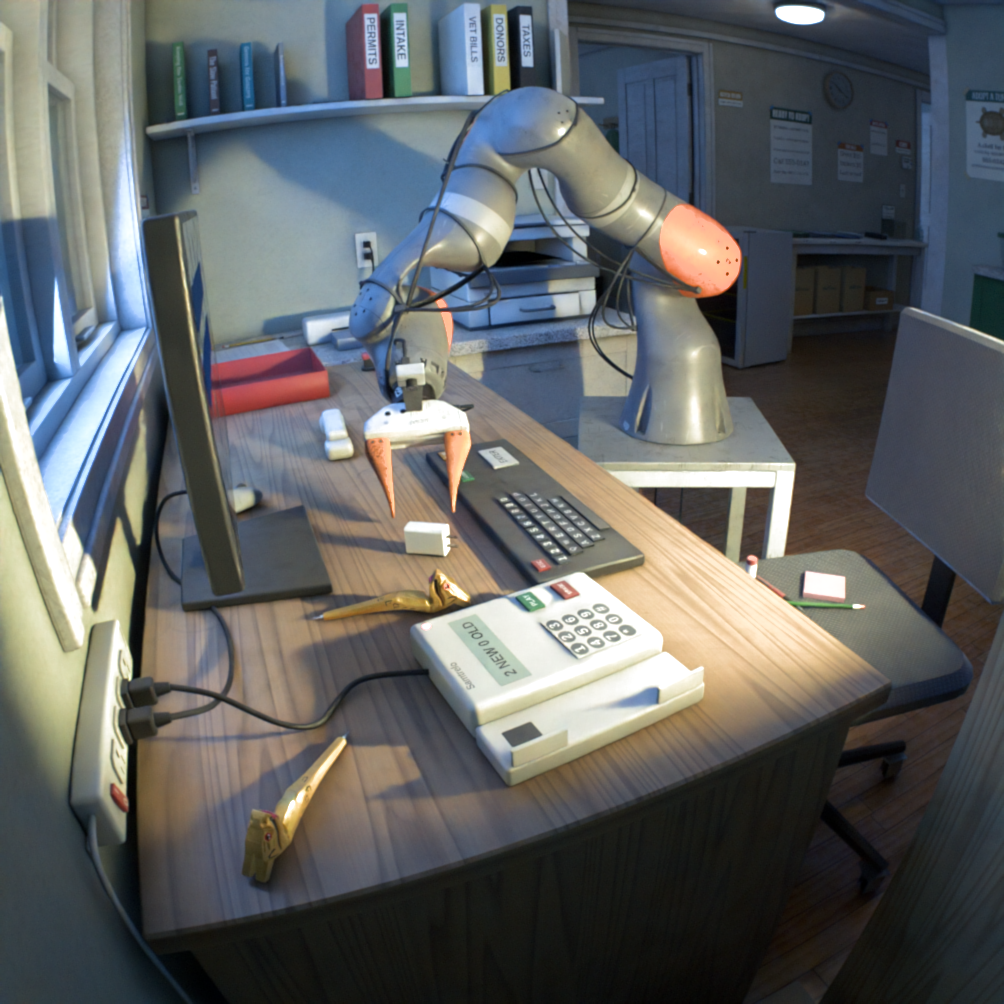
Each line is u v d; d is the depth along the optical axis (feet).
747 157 14.794
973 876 1.894
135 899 1.579
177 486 3.737
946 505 3.515
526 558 2.798
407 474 3.732
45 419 2.492
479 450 3.848
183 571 2.803
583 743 1.878
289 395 4.959
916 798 4.382
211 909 1.434
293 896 1.490
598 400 5.539
